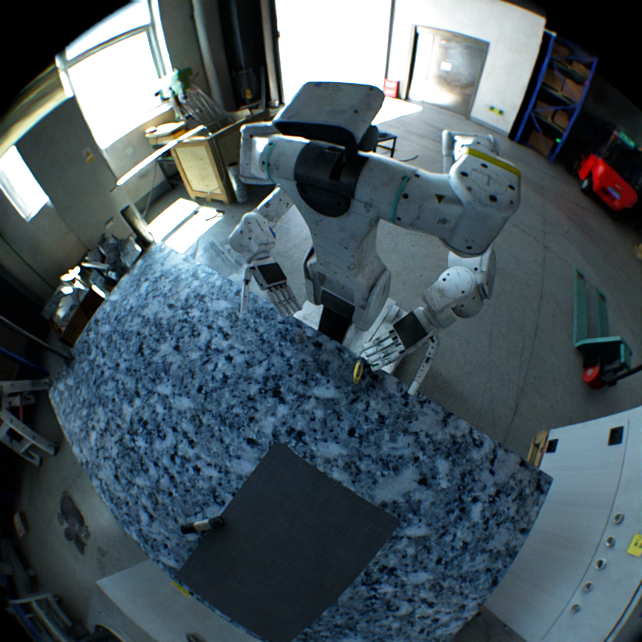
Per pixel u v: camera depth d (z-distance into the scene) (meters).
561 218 2.189
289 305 0.646
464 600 0.433
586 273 1.834
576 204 2.487
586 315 1.548
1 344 0.977
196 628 0.525
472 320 1.557
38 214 0.898
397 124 2.897
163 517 0.517
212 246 1.789
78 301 1.324
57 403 0.611
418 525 0.531
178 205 2.056
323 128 0.217
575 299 1.631
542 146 3.108
